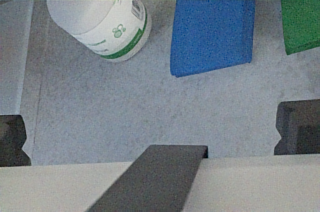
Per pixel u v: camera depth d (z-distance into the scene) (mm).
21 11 730
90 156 603
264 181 57
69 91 646
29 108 677
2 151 100
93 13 535
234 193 55
